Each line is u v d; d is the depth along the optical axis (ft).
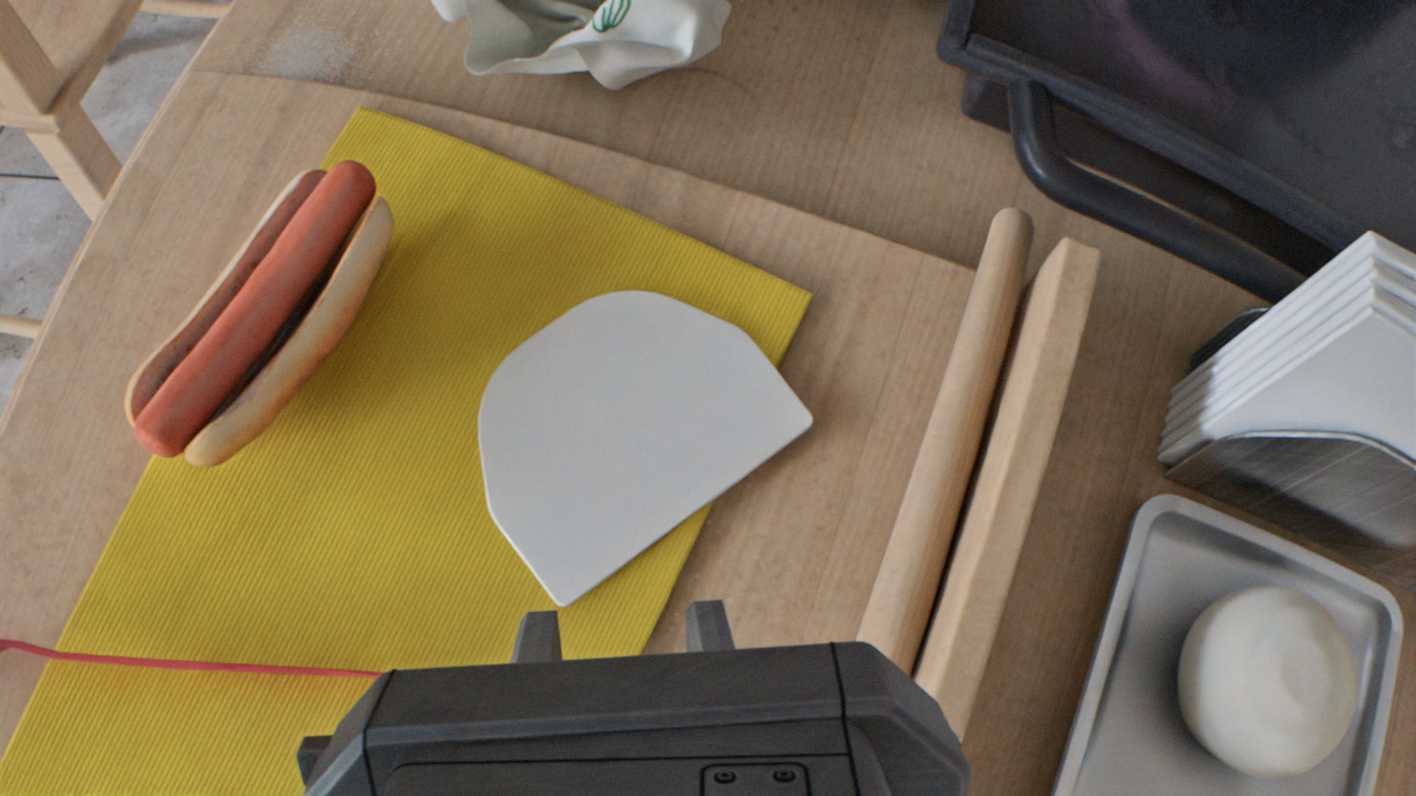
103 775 1.342
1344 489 1.310
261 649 1.357
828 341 1.416
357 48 1.471
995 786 1.459
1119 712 1.460
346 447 1.372
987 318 1.357
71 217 3.883
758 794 0.565
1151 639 1.466
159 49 3.930
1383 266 0.955
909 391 1.417
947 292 1.425
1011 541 1.265
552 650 0.816
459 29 1.478
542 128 1.475
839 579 1.402
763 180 1.483
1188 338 1.499
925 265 1.426
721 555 1.398
